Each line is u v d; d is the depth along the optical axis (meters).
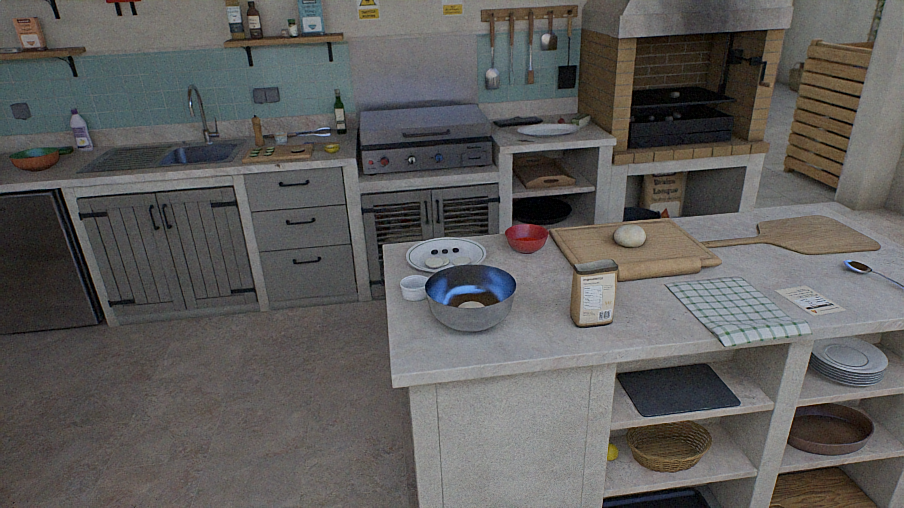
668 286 1.757
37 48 3.232
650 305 1.674
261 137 3.433
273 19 3.441
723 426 1.988
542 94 3.823
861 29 7.585
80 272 3.240
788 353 1.622
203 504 2.236
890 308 1.609
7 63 3.352
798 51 8.741
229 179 3.147
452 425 1.575
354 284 3.486
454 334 1.581
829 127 4.805
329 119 3.705
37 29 3.194
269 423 2.628
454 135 3.237
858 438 1.907
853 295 1.678
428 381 1.453
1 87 3.401
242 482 2.326
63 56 3.188
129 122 3.571
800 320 1.519
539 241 1.949
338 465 2.386
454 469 1.644
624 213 3.926
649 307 1.664
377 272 3.472
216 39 3.447
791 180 5.197
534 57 3.716
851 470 2.121
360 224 3.353
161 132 3.609
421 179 3.243
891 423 1.926
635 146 3.440
